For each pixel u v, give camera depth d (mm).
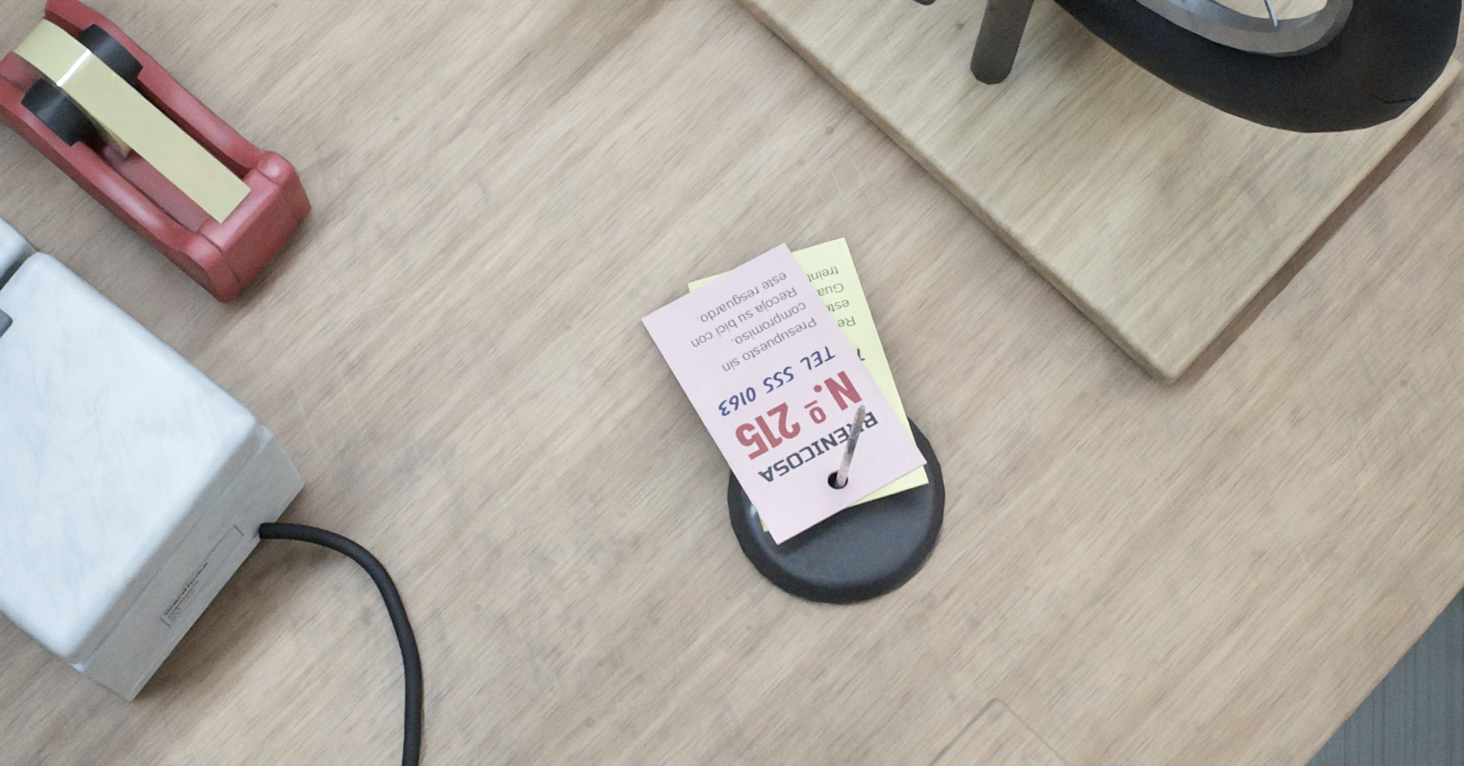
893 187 1121
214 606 1072
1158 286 1088
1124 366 1103
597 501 1085
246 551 1066
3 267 987
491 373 1098
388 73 1130
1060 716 1067
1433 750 1987
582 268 1110
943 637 1074
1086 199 1097
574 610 1074
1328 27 948
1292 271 1115
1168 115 1107
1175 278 1089
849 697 1067
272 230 1083
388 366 1098
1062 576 1081
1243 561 1084
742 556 1081
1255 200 1098
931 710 1067
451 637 1071
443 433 1091
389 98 1127
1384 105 941
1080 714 1067
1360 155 1104
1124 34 1066
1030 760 915
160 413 964
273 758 1057
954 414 1097
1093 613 1078
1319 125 990
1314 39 964
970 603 1078
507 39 1134
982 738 916
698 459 1091
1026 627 1076
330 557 1078
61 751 1056
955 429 1095
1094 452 1094
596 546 1081
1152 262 1091
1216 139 1105
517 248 1111
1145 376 1102
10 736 1057
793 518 1055
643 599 1076
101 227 1111
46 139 1072
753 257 1112
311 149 1121
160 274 1106
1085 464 1093
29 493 956
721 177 1121
